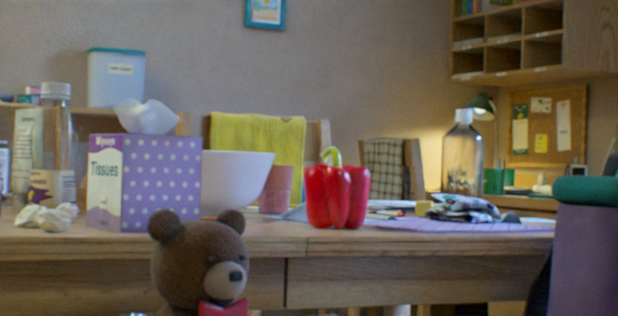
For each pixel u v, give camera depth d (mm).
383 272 1401
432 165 4221
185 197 1278
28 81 3503
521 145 4177
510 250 1416
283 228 1415
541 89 4062
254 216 1719
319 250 1285
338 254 1299
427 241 1353
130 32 3659
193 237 1062
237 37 3839
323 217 1421
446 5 4247
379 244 1323
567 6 3503
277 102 3913
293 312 3947
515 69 4021
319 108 3991
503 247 1409
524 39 3729
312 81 3977
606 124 3723
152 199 1250
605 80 3736
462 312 4058
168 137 1262
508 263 1493
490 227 1535
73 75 3571
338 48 4027
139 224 1240
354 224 1433
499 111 4351
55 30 3542
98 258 1164
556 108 3976
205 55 3784
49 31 3534
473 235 1397
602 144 3739
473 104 4102
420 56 4193
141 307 1252
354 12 4057
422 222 1618
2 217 1458
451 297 1450
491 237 1398
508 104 4292
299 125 2335
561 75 3752
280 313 3923
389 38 4128
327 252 1292
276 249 1259
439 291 1441
